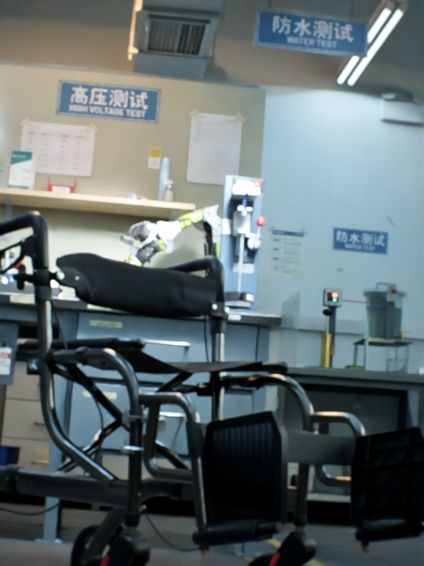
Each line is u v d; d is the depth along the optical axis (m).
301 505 1.827
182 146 4.399
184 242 4.342
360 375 5.531
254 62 6.511
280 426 1.418
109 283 1.930
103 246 4.305
